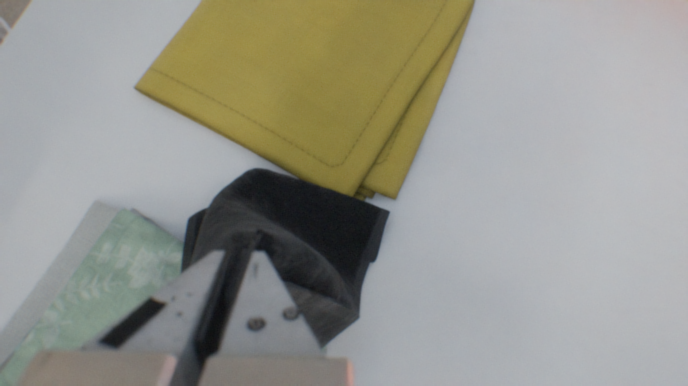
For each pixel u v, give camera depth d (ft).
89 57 1.026
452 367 0.842
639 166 0.952
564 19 1.053
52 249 0.904
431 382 0.835
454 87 1.004
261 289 0.396
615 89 1.002
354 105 0.970
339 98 0.975
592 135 0.972
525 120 0.982
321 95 0.977
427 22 1.025
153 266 0.840
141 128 0.977
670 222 0.919
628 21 1.051
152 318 0.368
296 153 0.938
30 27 1.048
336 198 0.892
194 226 0.871
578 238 0.910
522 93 1.000
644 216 0.922
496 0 1.067
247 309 0.376
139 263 0.846
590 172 0.948
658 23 1.049
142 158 0.958
